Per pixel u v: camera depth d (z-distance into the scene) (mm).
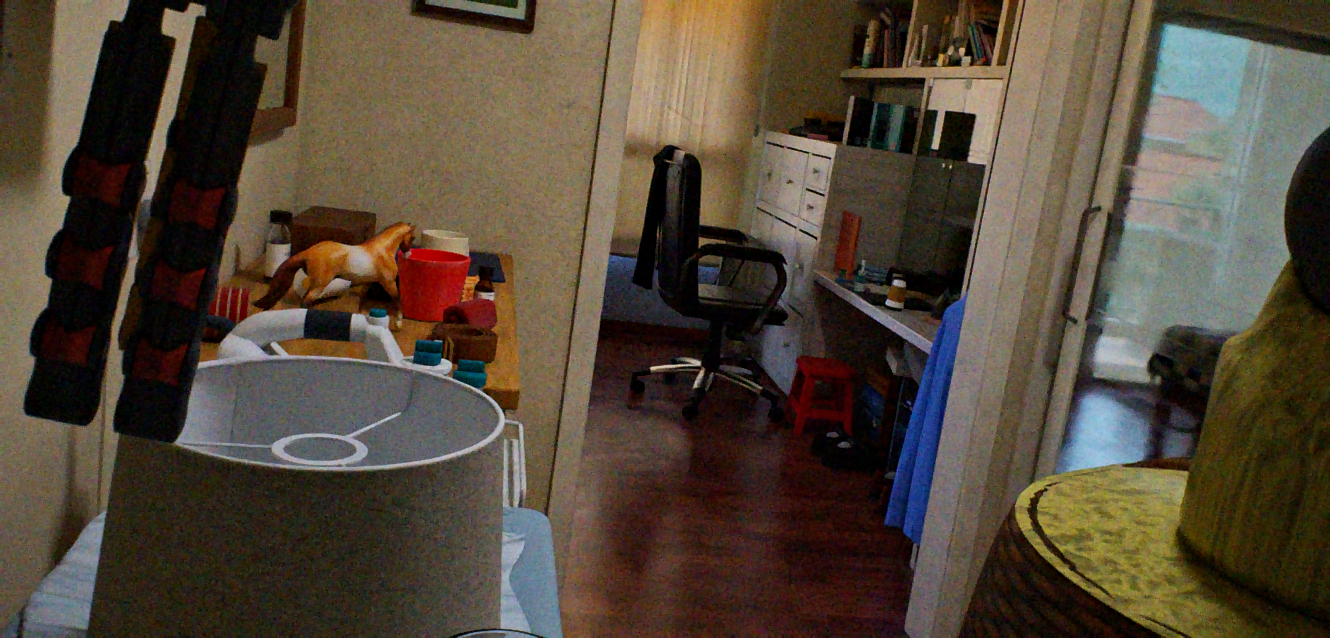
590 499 3396
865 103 4714
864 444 4233
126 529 564
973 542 2628
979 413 2567
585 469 3653
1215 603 487
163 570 547
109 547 578
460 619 606
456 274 1604
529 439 2417
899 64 5115
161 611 548
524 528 982
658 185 4550
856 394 4762
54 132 960
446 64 2238
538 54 2263
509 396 1329
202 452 540
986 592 571
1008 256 2510
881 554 3306
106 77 304
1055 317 2536
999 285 2528
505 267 2159
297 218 2000
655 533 3207
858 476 4003
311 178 2238
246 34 309
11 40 839
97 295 320
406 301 1606
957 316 3045
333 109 2220
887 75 5043
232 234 1705
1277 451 493
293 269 1405
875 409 4457
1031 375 2558
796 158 5095
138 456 560
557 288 2363
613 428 4136
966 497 2602
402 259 1591
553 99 2285
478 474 607
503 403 1330
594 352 2391
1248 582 498
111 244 318
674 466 3810
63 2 944
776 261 4344
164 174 381
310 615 547
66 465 1087
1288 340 525
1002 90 3006
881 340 4733
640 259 4614
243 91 314
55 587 758
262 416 731
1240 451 511
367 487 551
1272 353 528
